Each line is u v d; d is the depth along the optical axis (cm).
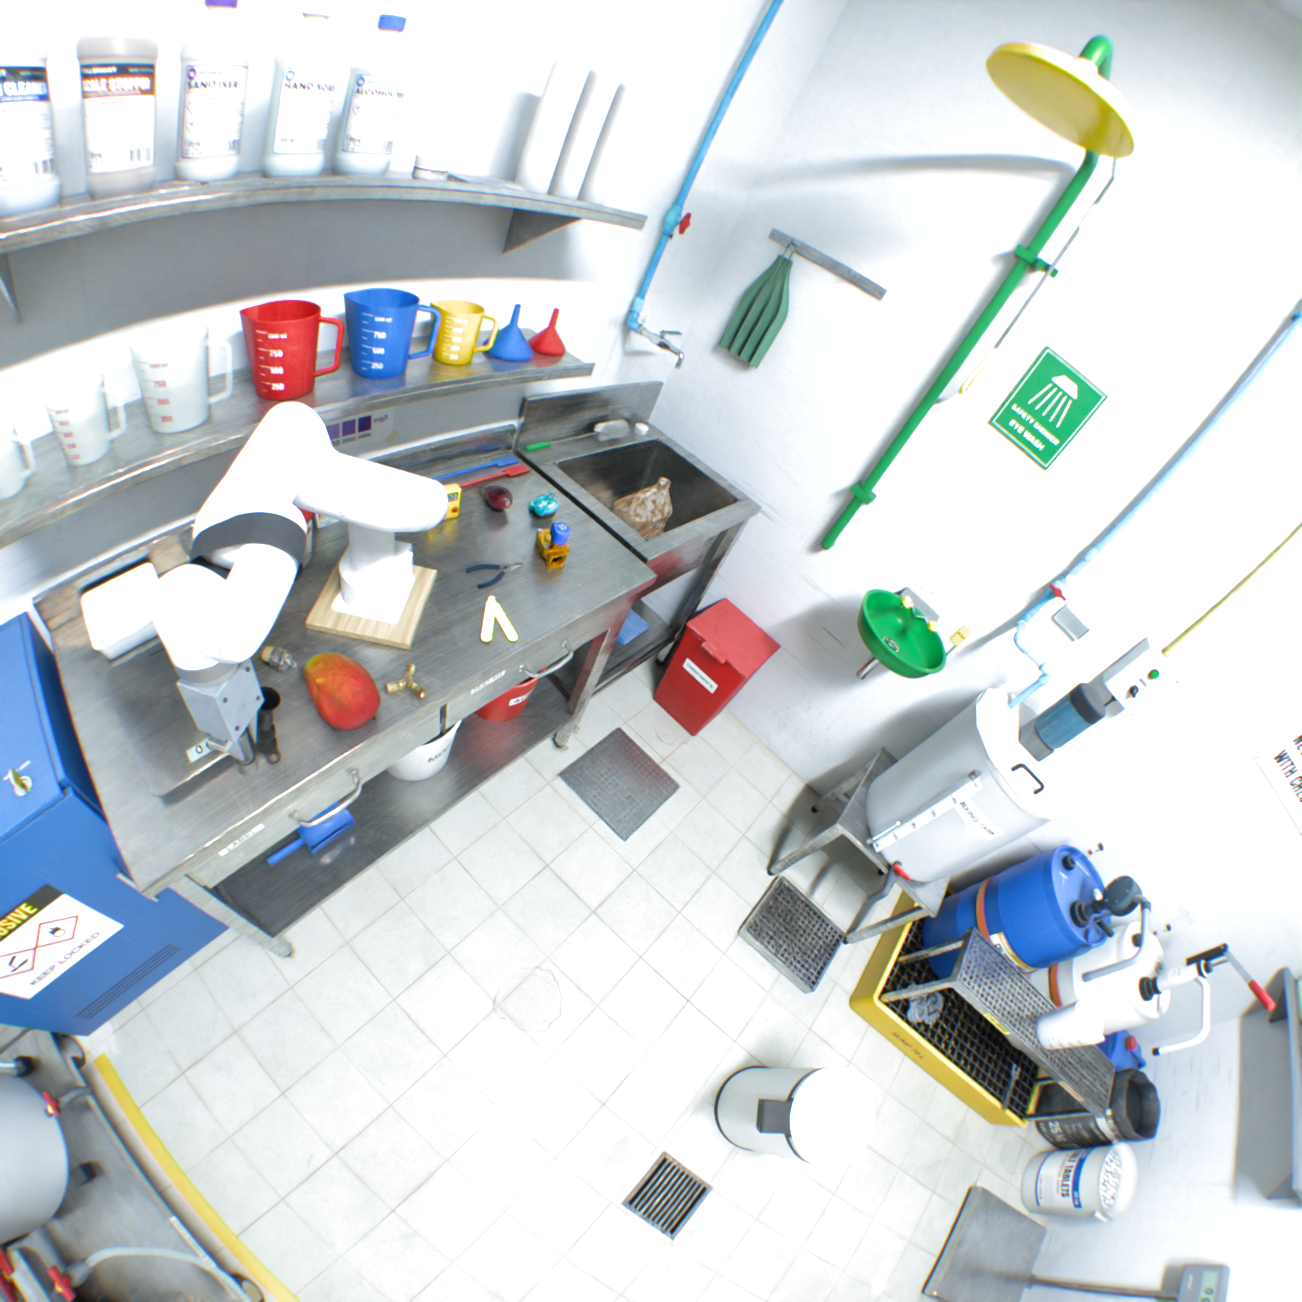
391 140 47.0
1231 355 71.5
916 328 117.8
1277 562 84.0
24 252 25.0
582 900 160.9
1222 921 126.1
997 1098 148.3
